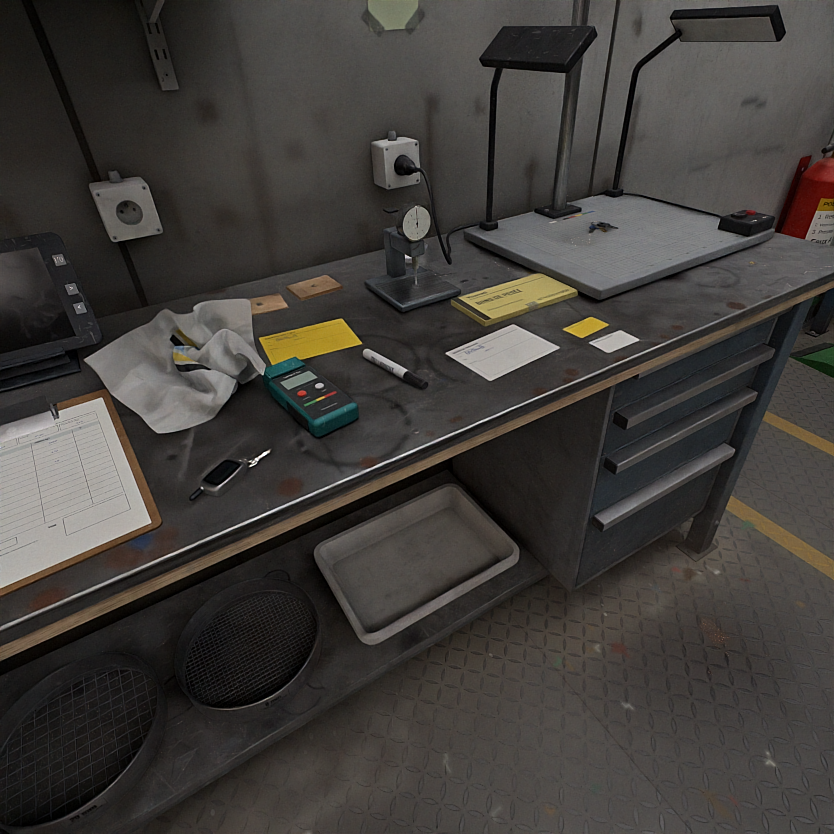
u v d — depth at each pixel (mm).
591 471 1113
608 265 1051
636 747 1224
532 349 860
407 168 1093
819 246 1144
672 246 1114
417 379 776
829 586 1532
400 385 793
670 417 1163
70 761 1092
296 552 1476
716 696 1305
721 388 1221
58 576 544
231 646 1266
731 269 1074
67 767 1084
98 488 638
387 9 1020
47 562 555
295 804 1163
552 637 1435
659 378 1059
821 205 1913
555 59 861
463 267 1144
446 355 857
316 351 882
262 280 1129
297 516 627
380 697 1329
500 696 1320
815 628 1435
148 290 1037
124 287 1014
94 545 569
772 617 1462
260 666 1224
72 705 1178
